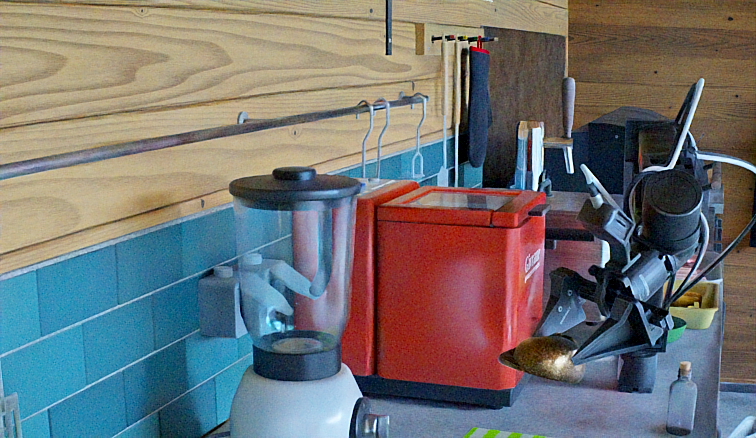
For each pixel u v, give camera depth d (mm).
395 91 2091
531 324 1552
